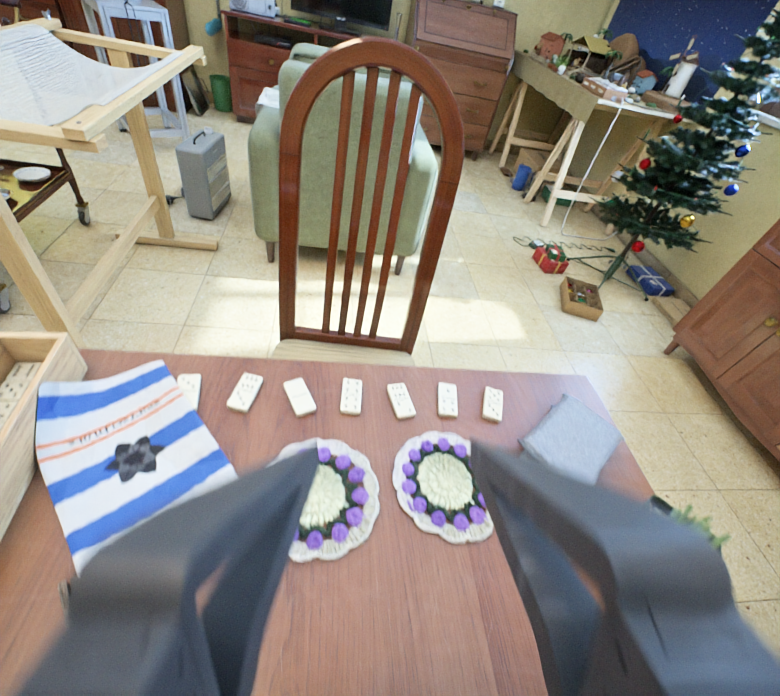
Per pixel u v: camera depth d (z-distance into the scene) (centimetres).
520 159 330.7
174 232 187.8
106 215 187.7
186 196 190.8
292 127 62.2
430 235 74.2
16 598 28.3
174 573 6.3
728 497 135.9
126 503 33.9
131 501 34.1
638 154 267.9
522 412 49.7
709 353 164.1
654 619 6.0
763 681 5.2
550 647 8.6
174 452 37.8
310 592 31.8
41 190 148.6
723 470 144.2
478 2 289.8
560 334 185.7
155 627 6.1
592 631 8.7
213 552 7.2
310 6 273.4
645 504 7.8
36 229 171.0
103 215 187.2
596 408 52.6
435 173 155.6
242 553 10.4
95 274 122.5
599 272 237.6
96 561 6.5
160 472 36.3
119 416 39.4
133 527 7.3
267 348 146.2
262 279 174.6
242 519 8.3
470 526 37.6
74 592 6.3
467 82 297.0
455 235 238.0
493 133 366.4
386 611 31.8
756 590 114.1
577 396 53.5
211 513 8.0
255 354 143.1
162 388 42.1
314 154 145.3
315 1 271.6
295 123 61.9
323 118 137.0
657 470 138.7
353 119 138.1
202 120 296.6
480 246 233.7
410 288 190.2
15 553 30.1
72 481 34.3
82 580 6.3
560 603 9.1
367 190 156.7
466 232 243.5
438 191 69.3
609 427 46.2
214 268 174.0
